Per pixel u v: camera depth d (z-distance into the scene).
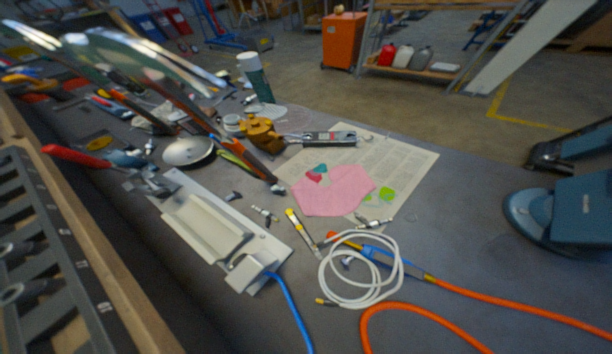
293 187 0.372
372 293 0.249
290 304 0.239
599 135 0.280
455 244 0.278
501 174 0.349
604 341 0.202
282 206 0.350
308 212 0.327
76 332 0.137
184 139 0.471
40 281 0.146
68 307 0.137
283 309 0.247
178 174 0.417
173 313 0.225
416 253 0.276
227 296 0.263
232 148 0.232
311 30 4.042
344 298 0.248
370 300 0.241
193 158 0.444
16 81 0.644
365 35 1.831
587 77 1.889
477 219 0.299
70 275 0.152
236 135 0.499
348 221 0.318
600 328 0.208
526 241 0.272
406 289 0.248
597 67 1.992
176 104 0.159
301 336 0.228
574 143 0.309
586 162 0.286
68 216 0.207
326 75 2.506
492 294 0.236
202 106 0.635
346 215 0.324
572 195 0.252
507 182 0.337
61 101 0.746
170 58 0.110
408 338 0.218
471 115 1.677
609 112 1.533
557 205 0.260
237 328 0.239
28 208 0.208
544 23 1.242
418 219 0.308
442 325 0.222
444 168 0.370
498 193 0.325
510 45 1.419
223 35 3.683
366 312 0.230
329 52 2.324
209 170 0.430
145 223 0.354
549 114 1.587
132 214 0.371
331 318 0.236
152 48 0.105
